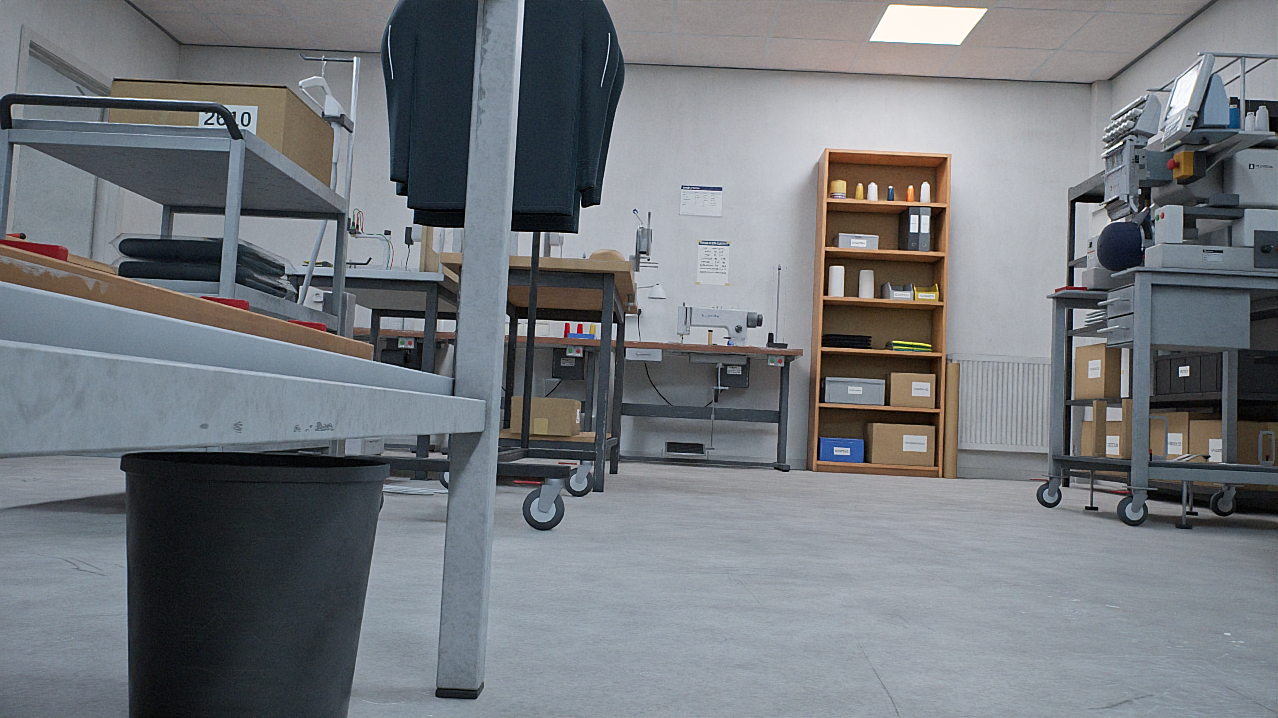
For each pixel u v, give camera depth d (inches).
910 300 262.63
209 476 29.63
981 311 273.81
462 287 39.18
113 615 49.61
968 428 267.93
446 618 38.35
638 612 57.19
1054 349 166.46
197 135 91.97
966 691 43.09
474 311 39.10
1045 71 269.26
